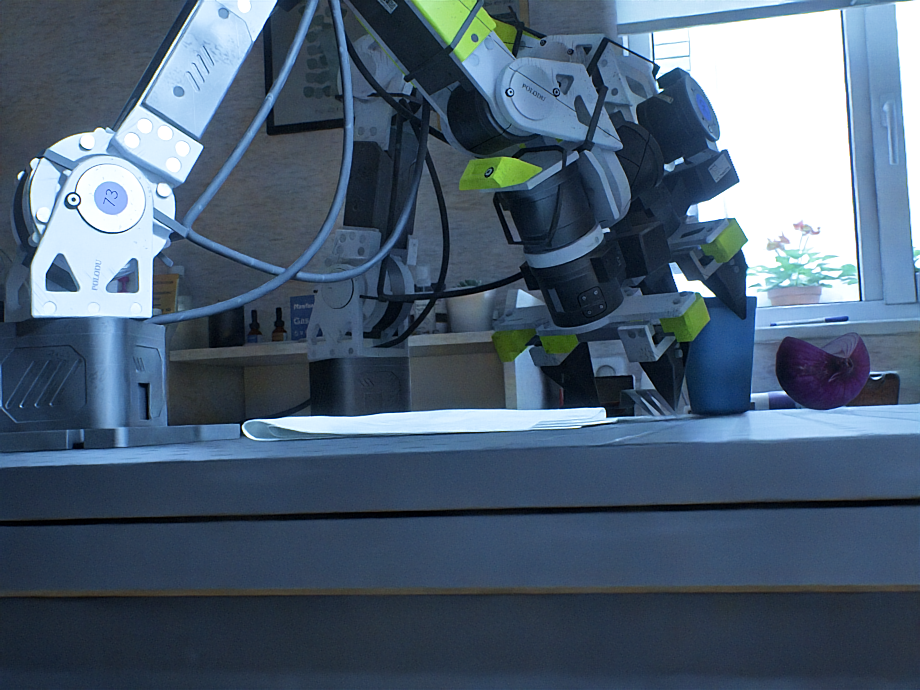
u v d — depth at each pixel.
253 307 2.562
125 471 0.252
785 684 0.226
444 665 0.243
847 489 0.215
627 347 0.804
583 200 0.786
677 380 0.824
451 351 2.290
